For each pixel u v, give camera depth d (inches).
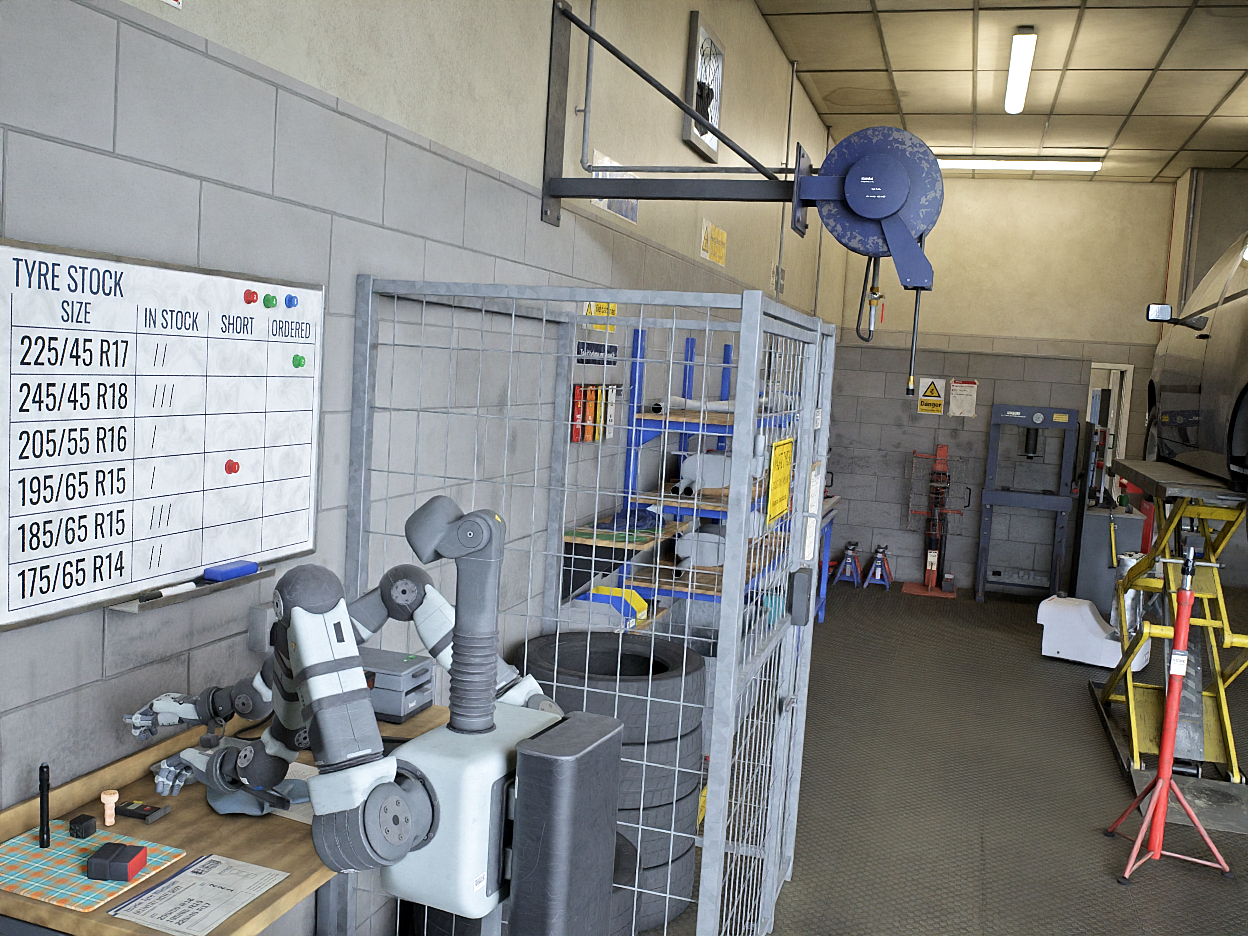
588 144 152.57
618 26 166.14
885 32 272.13
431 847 56.16
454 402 124.40
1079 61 284.37
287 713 58.74
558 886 55.56
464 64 119.21
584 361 153.57
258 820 73.76
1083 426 358.54
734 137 247.82
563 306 154.52
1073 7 244.46
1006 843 165.79
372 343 103.17
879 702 235.51
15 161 64.80
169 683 82.28
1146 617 342.90
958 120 358.55
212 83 80.87
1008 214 454.23
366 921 114.94
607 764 58.84
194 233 80.59
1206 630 224.62
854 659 270.47
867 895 146.48
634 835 131.14
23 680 68.87
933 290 465.34
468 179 122.71
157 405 77.81
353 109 99.27
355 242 101.69
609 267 172.17
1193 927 141.83
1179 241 414.69
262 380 89.30
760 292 91.39
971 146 396.33
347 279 100.97
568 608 160.35
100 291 71.66
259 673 67.93
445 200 117.93
